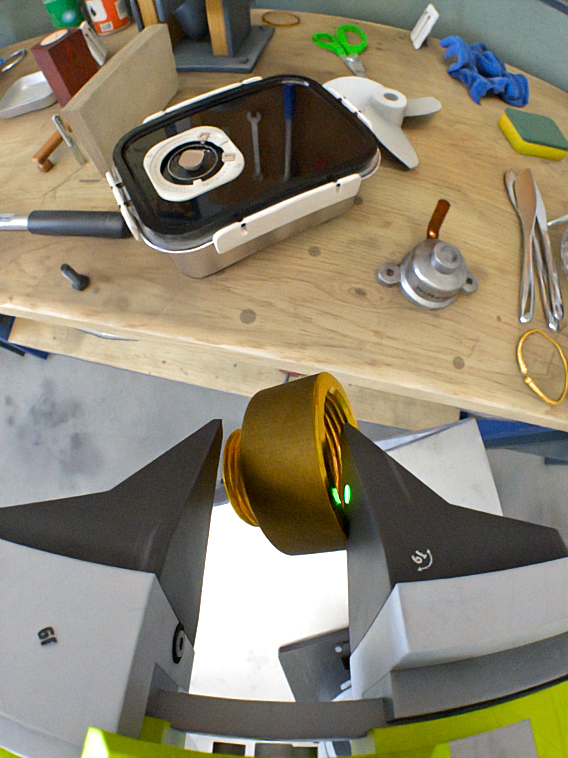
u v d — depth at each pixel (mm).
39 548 51
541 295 316
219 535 348
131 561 52
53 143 336
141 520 60
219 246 249
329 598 333
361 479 77
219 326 309
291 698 307
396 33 421
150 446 1177
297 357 304
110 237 319
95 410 1203
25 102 394
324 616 329
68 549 52
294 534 88
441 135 361
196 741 292
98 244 330
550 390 295
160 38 285
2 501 1130
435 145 357
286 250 324
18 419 1197
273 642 323
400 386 303
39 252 331
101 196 343
